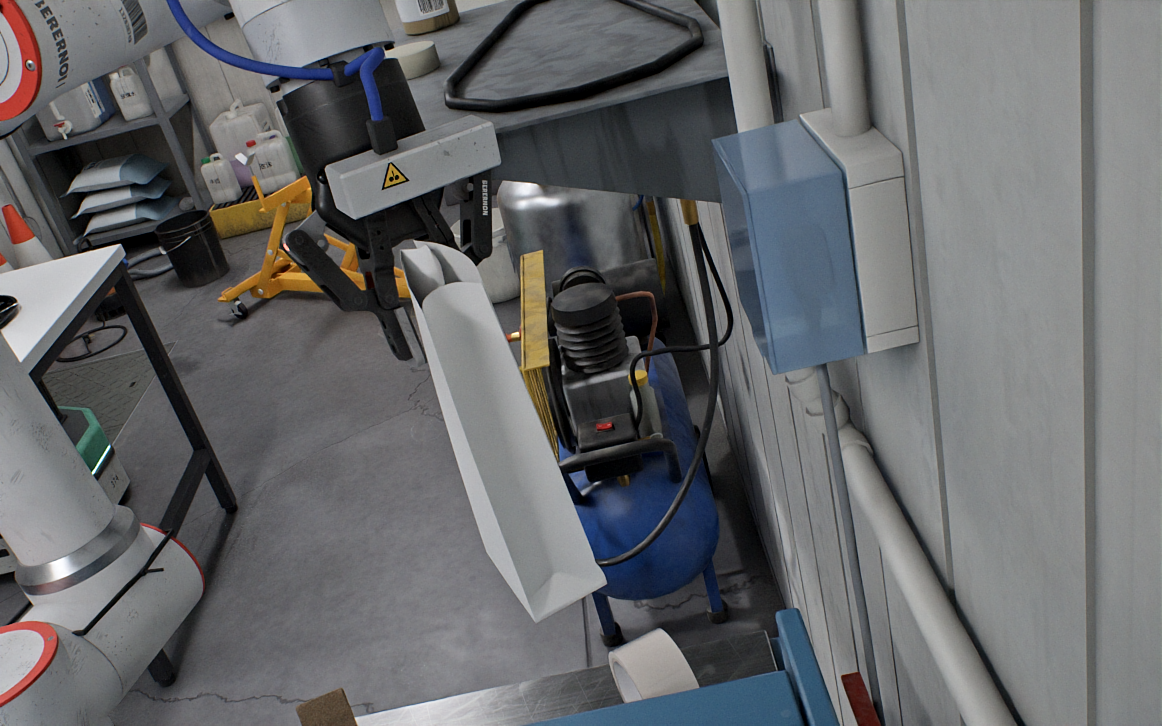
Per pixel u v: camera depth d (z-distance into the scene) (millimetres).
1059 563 465
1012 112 401
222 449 3317
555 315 1890
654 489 1892
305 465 3110
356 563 2630
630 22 1039
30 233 4734
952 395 571
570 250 2706
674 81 814
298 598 2561
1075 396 404
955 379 558
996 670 612
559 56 981
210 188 5198
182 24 575
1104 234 348
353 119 596
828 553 1245
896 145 566
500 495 639
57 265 2597
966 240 488
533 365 1824
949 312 541
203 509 3027
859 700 827
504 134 886
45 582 961
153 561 1026
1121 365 358
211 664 2421
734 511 2462
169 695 2362
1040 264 408
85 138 5079
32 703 879
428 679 2215
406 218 637
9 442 920
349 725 982
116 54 588
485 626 2317
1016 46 383
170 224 4761
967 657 615
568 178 907
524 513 662
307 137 604
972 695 592
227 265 4793
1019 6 373
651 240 3969
